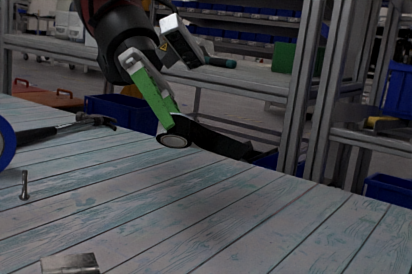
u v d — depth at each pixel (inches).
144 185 30.46
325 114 40.16
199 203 28.47
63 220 23.92
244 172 35.94
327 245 24.70
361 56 59.25
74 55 57.30
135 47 22.91
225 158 39.27
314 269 21.92
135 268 20.12
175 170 34.39
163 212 26.46
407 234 27.51
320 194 32.88
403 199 51.86
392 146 38.01
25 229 22.46
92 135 41.59
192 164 36.41
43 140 38.13
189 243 23.04
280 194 31.87
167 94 23.55
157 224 24.78
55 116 47.35
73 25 63.24
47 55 59.41
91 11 24.15
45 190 27.61
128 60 21.26
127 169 33.30
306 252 23.59
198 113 168.21
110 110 73.03
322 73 39.80
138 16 24.09
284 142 42.70
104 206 26.31
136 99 78.72
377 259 23.76
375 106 55.39
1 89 65.99
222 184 32.51
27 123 43.11
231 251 22.73
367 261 23.40
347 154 61.62
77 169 32.02
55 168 31.69
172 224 25.01
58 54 58.24
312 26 39.70
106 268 19.84
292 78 41.38
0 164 28.26
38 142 37.39
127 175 32.02
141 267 20.26
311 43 39.96
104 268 19.82
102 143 39.35
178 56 23.47
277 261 22.27
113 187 29.43
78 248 21.25
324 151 40.80
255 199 30.32
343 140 40.20
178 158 37.60
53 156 34.25
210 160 38.12
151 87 20.83
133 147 39.26
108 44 23.47
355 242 25.51
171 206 27.47
